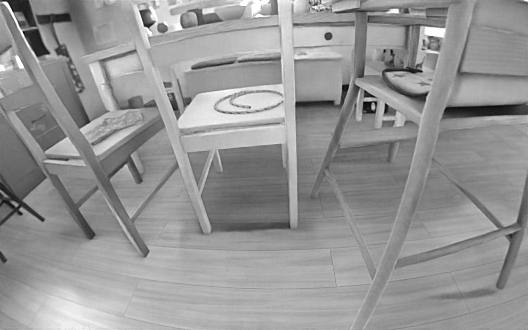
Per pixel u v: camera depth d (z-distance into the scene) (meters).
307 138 1.445
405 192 0.355
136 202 1.065
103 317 0.565
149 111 0.872
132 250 0.806
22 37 0.327
